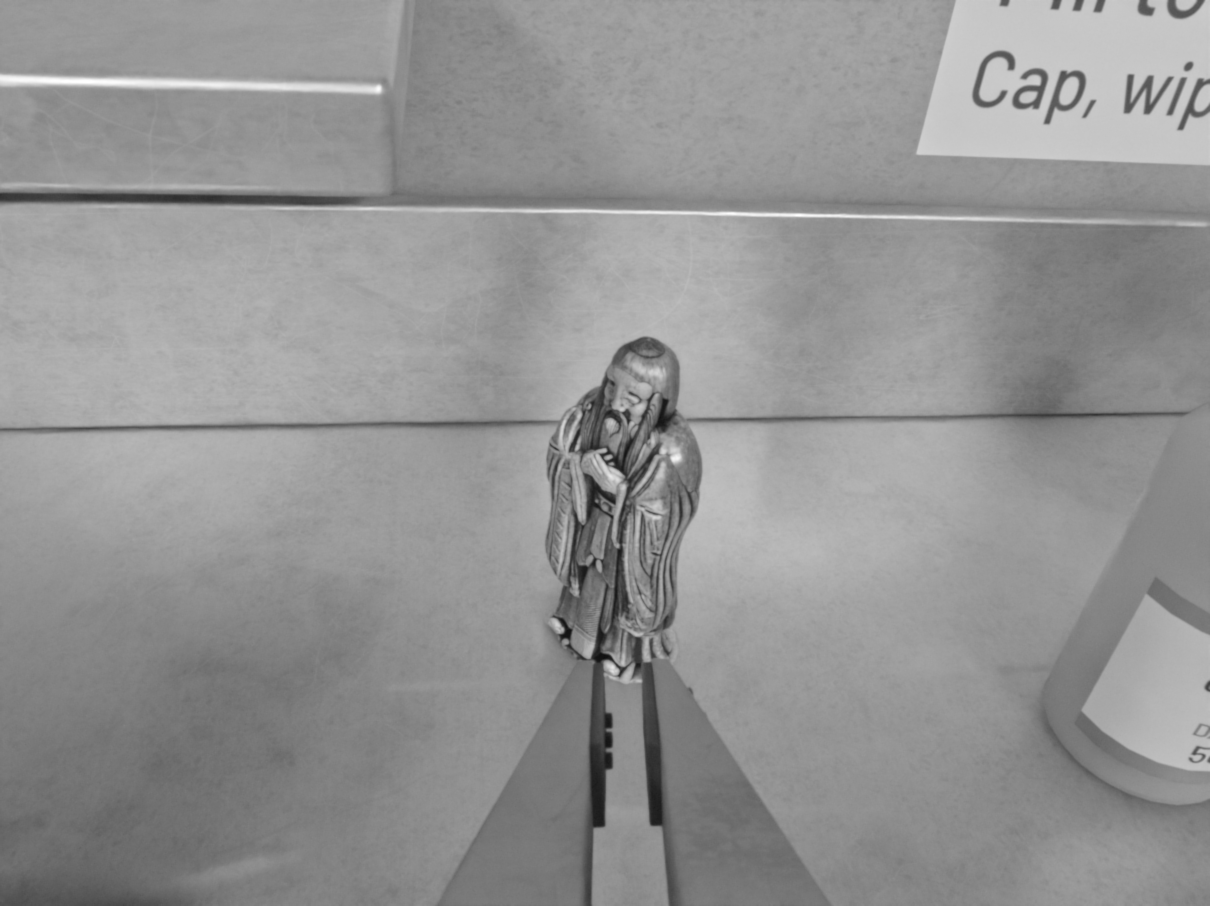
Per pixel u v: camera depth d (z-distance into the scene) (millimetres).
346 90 167
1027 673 406
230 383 486
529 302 480
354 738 357
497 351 494
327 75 167
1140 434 558
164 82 162
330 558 431
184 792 334
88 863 311
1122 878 333
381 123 171
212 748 349
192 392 486
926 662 407
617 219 460
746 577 440
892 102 461
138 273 446
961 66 450
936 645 415
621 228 463
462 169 455
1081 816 352
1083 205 507
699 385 522
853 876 327
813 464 512
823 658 405
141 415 490
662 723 152
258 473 474
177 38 178
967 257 496
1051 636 424
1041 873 333
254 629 395
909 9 437
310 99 167
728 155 467
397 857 321
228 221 437
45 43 170
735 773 134
